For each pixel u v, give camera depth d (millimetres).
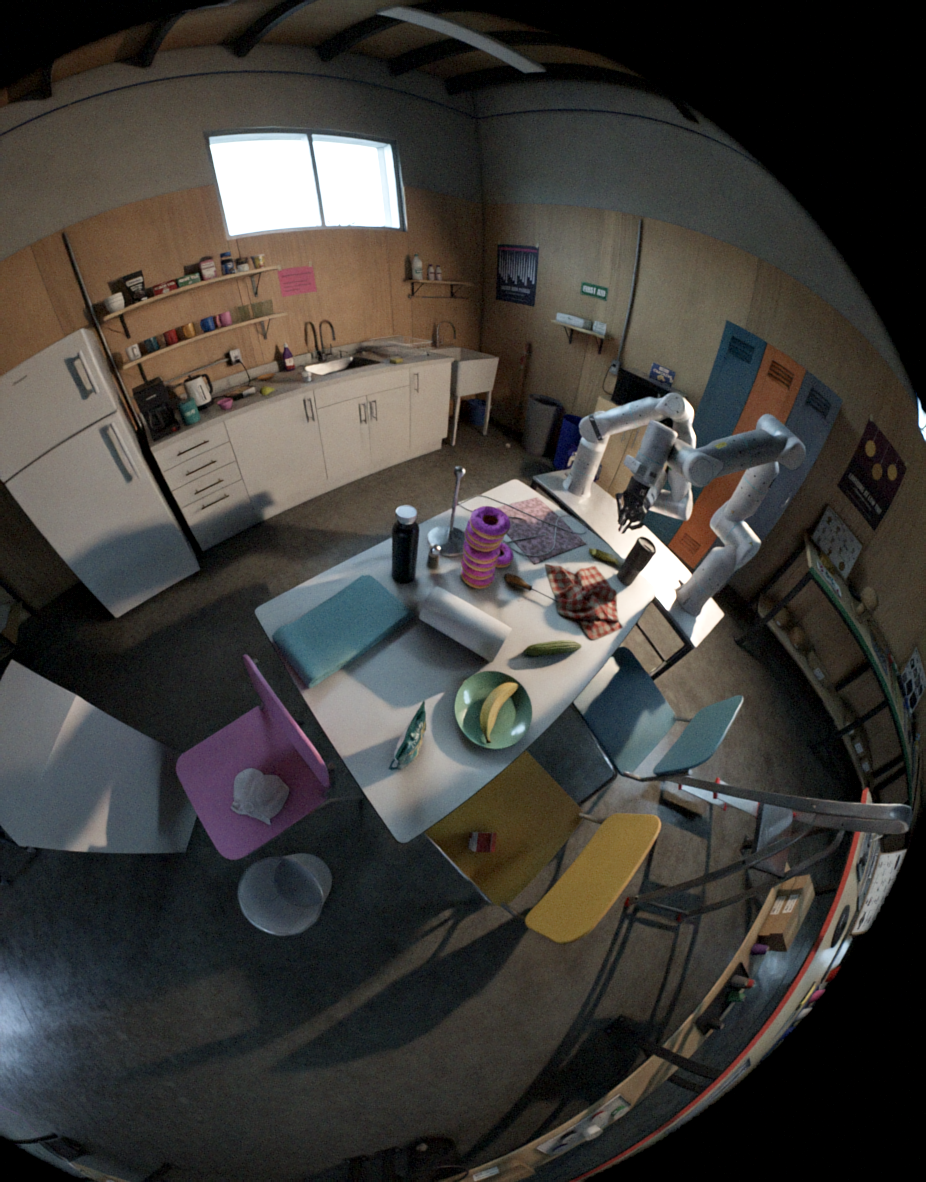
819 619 753
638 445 1623
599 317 1481
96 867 1120
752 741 917
